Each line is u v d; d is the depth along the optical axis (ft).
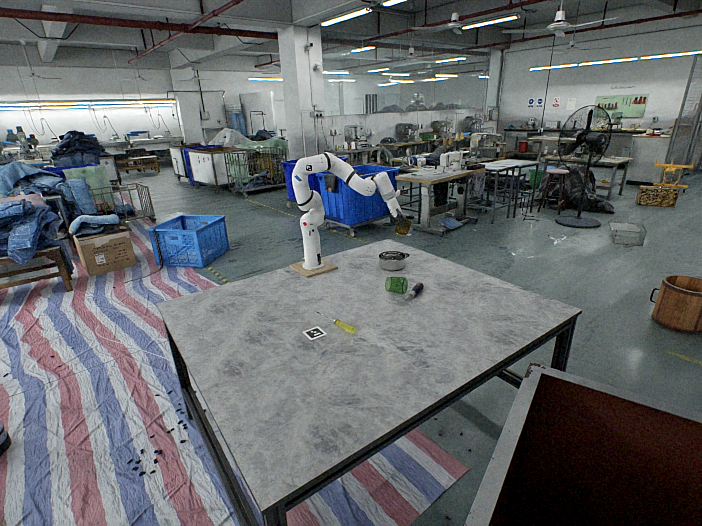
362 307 5.774
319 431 3.582
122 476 5.872
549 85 34.240
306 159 6.274
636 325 9.275
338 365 4.492
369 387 4.121
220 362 4.626
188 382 6.650
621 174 27.586
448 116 34.133
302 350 4.797
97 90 39.208
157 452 6.262
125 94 40.767
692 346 8.422
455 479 5.635
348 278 6.774
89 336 9.675
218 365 4.572
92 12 24.801
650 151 23.029
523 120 36.850
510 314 5.433
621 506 3.382
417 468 5.830
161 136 42.255
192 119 44.617
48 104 36.388
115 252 13.624
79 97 38.472
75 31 26.390
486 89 36.188
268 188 27.325
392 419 3.688
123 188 29.391
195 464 6.032
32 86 36.111
